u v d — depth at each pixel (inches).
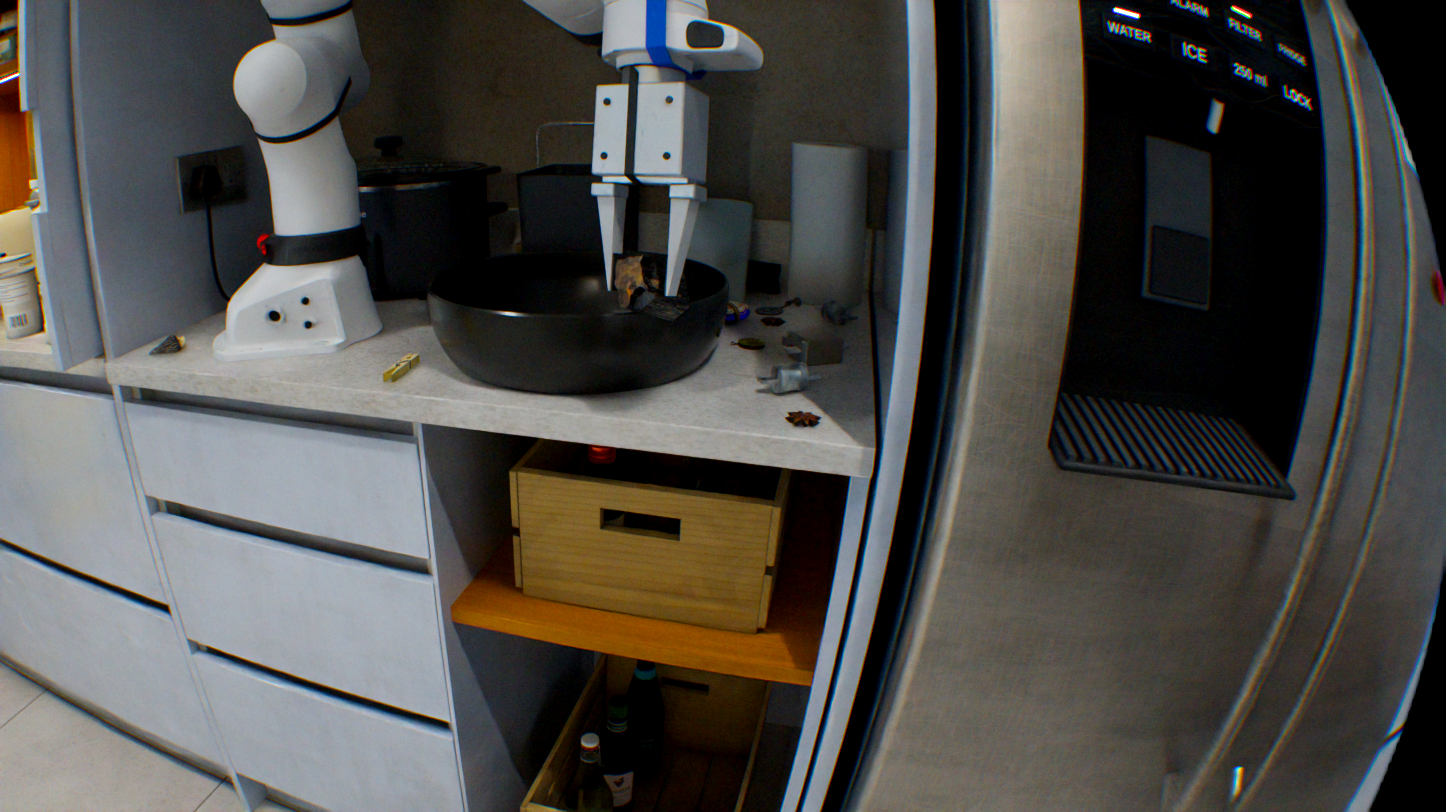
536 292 41.38
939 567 22.27
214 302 46.55
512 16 48.06
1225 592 18.34
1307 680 15.57
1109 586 20.15
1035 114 16.52
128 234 39.10
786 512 38.57
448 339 32.77
